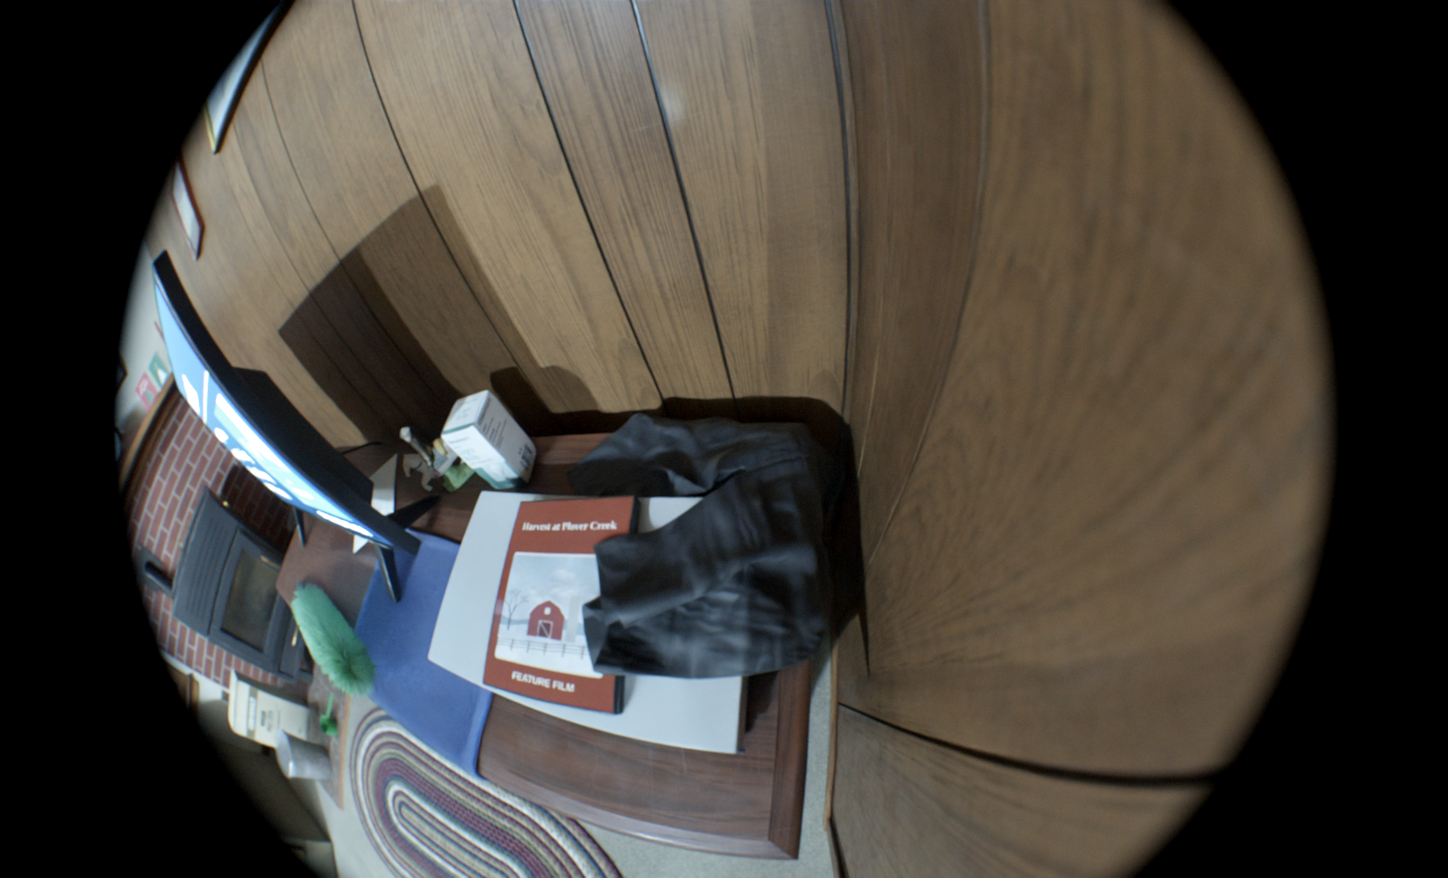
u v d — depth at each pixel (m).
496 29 0.156
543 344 0.462
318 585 0.357
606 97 0.231
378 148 0.218
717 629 0.248
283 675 0.488
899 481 0.269
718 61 0.207
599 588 0.257
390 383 0.546
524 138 0.253
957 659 0.134
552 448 0.463
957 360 0.151
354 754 0.479
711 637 0.245
